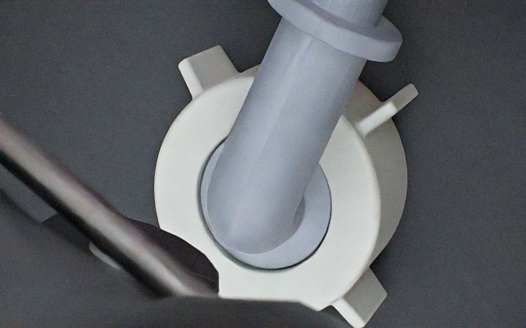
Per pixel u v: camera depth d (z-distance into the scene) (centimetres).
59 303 5.6
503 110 21.7
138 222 12.2
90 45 24.0
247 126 19.3
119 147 24.2
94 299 5.6
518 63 21.5
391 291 23.1
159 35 23.5
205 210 21.6
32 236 6.0
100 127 24.3
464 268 22.5
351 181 20.6
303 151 19.2
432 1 21.7
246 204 19.4
